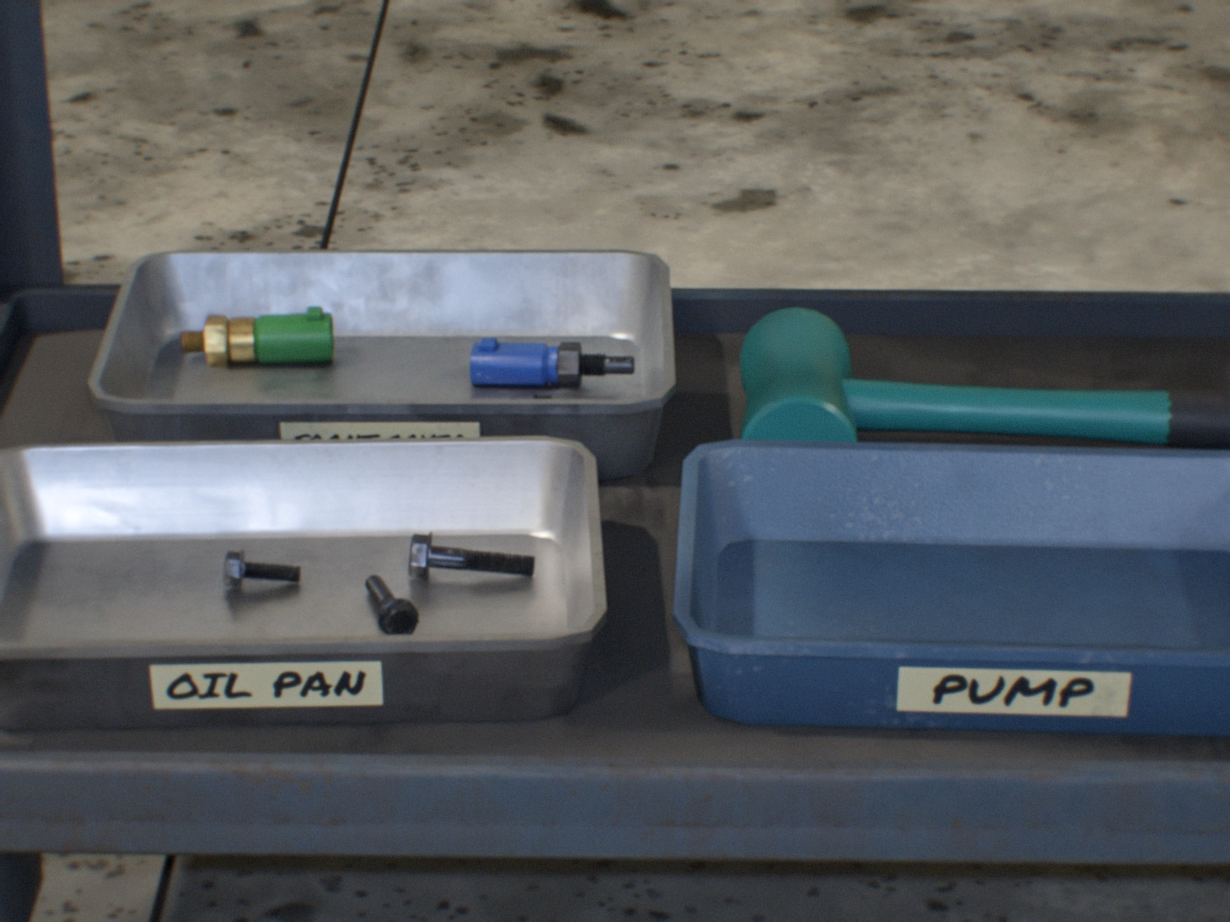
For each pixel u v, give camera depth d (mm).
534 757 1180
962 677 1215
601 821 1180
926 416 1434
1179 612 1312
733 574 1342
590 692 1261
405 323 1564
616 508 1405
